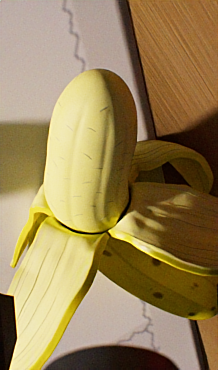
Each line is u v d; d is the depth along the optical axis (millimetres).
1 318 113
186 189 254
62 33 260
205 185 284
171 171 291
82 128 205
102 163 214
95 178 220
